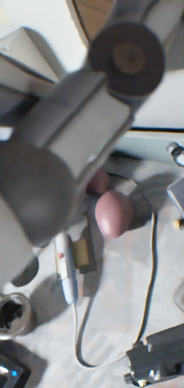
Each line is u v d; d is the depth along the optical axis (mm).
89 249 465
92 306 432
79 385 401
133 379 320
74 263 464
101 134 50
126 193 455
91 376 394
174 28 50
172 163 408
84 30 216
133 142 422
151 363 299
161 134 374
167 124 374
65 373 422
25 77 54
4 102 51
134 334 375
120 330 390
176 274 360
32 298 512
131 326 381
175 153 264
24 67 57
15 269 52
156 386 331
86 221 487
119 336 388
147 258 397
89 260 458
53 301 482
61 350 440
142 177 443
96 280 442
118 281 417
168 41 51
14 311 525
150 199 421
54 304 478
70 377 415
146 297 376
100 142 52
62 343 444
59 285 485
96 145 52
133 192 446
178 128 368
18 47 241
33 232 50
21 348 490
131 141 422
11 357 492
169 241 381
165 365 289
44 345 463
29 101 55
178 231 375
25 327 457
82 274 462
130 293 398
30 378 458
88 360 406
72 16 204
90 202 500
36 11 214
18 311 510
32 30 234
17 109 55
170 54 276
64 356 434
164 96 330
